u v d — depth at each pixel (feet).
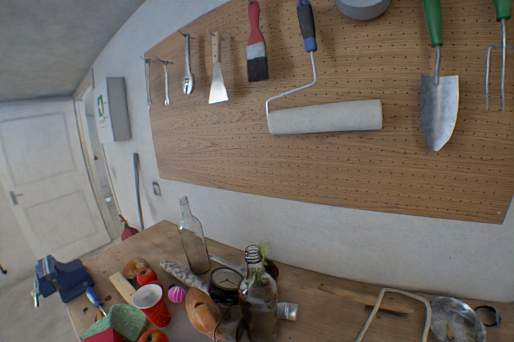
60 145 5.145
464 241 1.000
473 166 0.840
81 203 5.978
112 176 4.300
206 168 2.131
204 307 1.051
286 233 1.902
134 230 4.055
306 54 1.241
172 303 1.504
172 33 1.838
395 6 0.817
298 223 1.793
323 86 1.259
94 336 0.873
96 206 6.479
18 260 3.992
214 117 1.862
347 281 1.618
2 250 3.568
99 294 1.487
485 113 0.723
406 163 1.102
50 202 4.964
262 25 1.324
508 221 0.779
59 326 2.942
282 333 1.199
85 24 2.058
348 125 1.062
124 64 2.699
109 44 2.886
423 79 0.807
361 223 1.461
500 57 0.577
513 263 0.775
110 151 3.997
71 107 5.245
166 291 1.646
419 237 1.210
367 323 1.096
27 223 4.235
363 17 0.890
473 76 0.706
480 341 0.631
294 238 1.868
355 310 1.286
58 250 5.129
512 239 0.770
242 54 1.500
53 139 4.903
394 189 1.191
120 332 1.033
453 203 0.966
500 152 0.716
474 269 0.971
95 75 3.614
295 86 1.366
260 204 1.967
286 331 1.212
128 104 2.907
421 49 0.835
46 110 4.517
